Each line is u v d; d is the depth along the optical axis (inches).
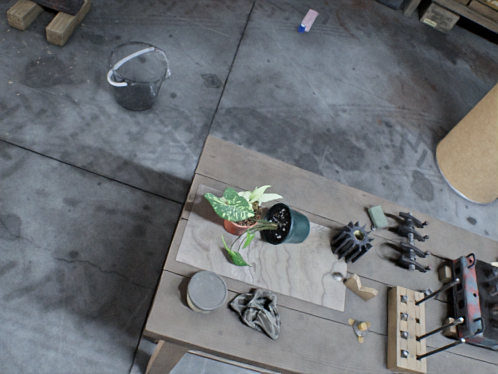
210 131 92.38
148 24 105.71
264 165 50.13
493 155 96.30
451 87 137.32
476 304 44.16
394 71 130.47
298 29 125.24
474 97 139.10
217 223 43.69
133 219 75.23
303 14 131.78
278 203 43.21
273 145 96.02
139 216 75.94
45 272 65.02
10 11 88.08
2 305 60.16
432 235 52.68
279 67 112.48
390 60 133.42
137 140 84.93
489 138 95.66
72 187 74.67
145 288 69.08
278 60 114.06
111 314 64.95
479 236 55.49
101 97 88.00
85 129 82.34
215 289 37.28
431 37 153.23
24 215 68.88
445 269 48.50
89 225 71.86
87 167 77.89
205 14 115.49
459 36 162.74
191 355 65.45
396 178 103.26
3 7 93.39
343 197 51.33
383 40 139.27
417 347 41.02
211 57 106.06
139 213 76.26
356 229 44.93
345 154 102.00
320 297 42.70
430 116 123.30
